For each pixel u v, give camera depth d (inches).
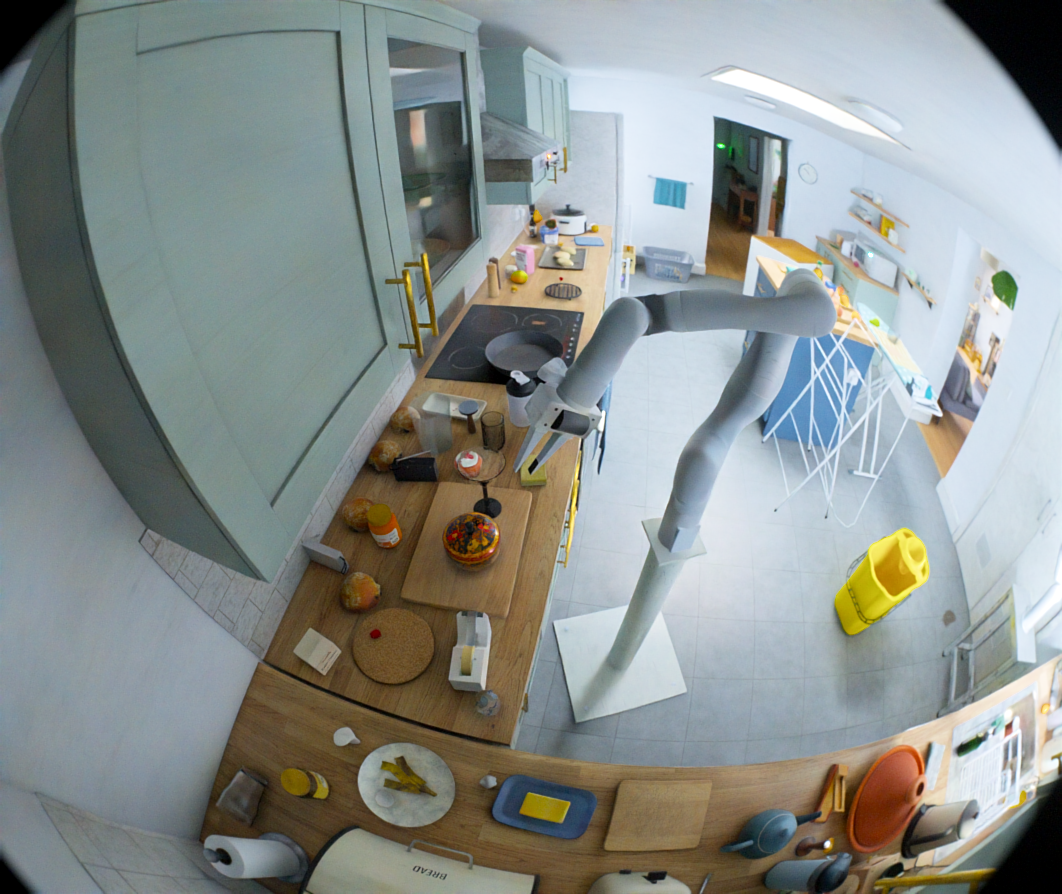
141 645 21.02
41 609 11.83
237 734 29.63
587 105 131.51
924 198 63.33
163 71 5.30
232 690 31.07
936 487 83.29
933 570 66.44
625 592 77.90
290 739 30.14
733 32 23.76
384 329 28.18
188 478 14.38
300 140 15.28
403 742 30.80
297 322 19.84
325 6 10.07
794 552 79.01
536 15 33.08
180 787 20.57
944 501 77.64
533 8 29.48
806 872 12.14
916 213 72.74
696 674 65.20
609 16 30.48
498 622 38.49
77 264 7.30
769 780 24.35
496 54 43.63
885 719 47.04
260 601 35.75
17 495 10.73
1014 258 25.79
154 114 6.50
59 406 13.98
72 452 15.54
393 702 33.37
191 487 14.87
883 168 83.36
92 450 17.26
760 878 16.72
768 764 25.53
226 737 28.93
